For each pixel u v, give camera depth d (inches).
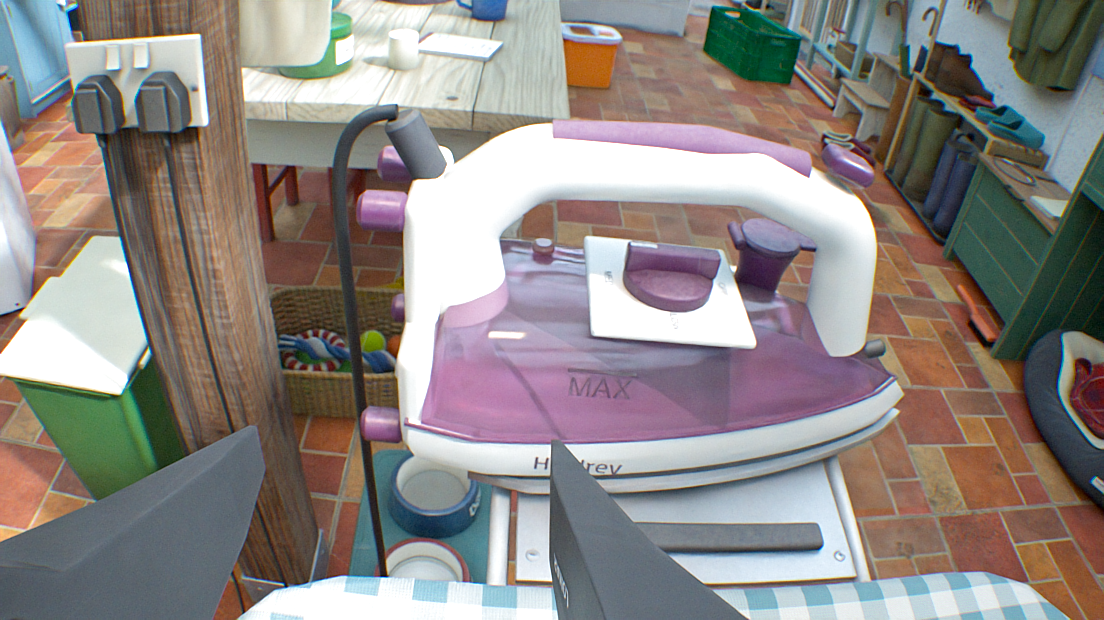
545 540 11.16
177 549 3.68
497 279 11.13
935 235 96.99
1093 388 65.38
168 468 3.98
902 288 85.43
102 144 20.91
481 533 51.10
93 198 82.43
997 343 74.33
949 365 73.43
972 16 102.11
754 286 12.46
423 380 10.43
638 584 3.05
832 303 11.22
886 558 51.76
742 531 11.34
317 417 58.23
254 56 25.49
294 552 39.08
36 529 2.99
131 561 3.22
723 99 132.90
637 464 11.43
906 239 96.74
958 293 82.95
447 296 10.84
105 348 33.56
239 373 29.46
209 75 22.09
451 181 10.07
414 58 42.95
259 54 25.45
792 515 11.97
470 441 10.77
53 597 2.59
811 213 10.05
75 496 47.09
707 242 87.92
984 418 66.60
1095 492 55.89
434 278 10.32
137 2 18.76
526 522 11.41
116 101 20.11
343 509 51.25
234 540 4.36
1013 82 92.24
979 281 84.55
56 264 70.24
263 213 75.54
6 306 61.42
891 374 13.04
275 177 77.53
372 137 42.66
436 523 49.35
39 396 32.76
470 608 9.41
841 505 12.32
